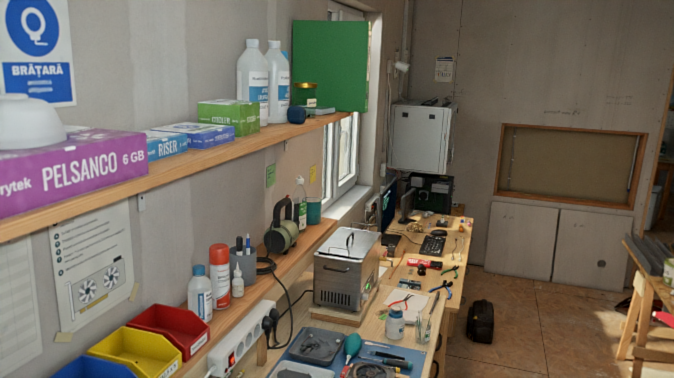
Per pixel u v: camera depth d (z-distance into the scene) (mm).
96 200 693
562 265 4298
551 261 4322
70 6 898
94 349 1027
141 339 1091
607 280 4203
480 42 4179
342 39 1792
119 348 1101
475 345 3325
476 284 4237
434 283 2480
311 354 1556
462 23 4187
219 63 1400
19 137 632
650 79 3870
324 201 2914
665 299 2288
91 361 989
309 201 2055
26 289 874
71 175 662
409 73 4412
